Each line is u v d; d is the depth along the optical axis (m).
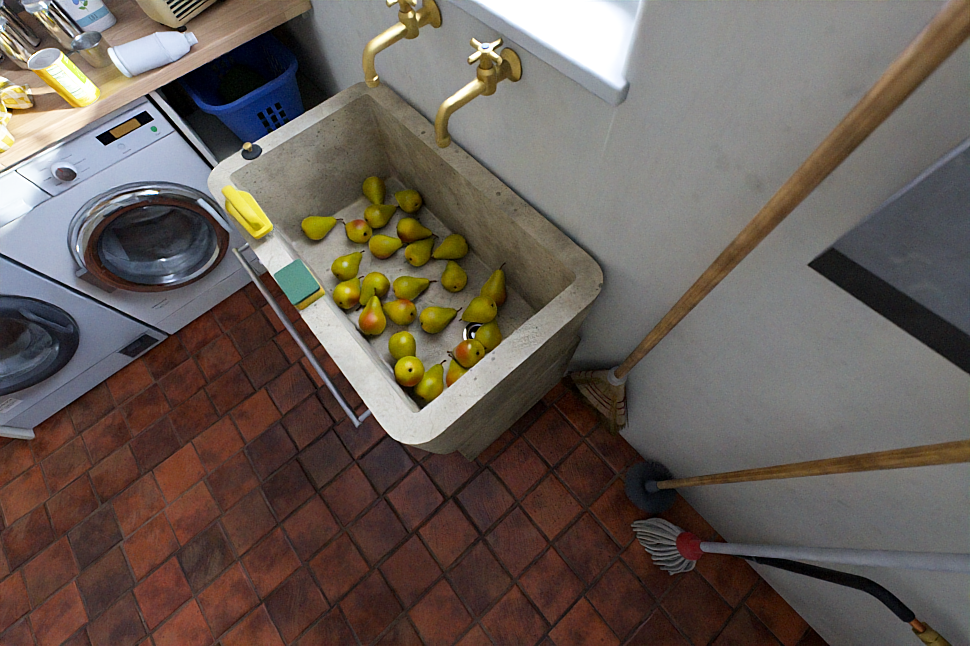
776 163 0.448
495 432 1.317
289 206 1.178
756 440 0.817
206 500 1.466
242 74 1.540
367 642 1.262
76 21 1.098
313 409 1.579
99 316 1.465
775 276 0.540
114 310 1.501
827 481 0.724
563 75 0.610
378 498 1.436
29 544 1.443
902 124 0.347
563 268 0.848
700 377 0.831
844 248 0.368
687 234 0.614
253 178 1.050
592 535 1.342
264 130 1.431
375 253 1.176
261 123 1.402
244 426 1.569
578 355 1.294
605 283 0.889
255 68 1.632
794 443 0.729
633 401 1.182
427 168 1.092
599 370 1.128
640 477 1.292
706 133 0.489
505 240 0.987
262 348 1.702
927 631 0.700
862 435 0.595
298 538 1.395
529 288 1.055
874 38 0.327
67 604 1.358
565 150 0.713
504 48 0.662
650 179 0.603
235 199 0.855
